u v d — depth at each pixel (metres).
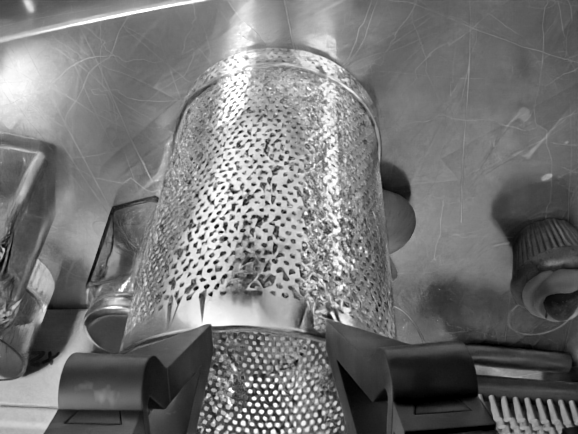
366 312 0.265
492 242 0.503
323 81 0.372
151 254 0.297
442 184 0.462
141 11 0.371
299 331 0.229
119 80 0.407
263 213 0.280
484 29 0.371
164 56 0.393
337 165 0.321
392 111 0.418
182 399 0.176
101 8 0.383
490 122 0.420
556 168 0.446
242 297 0.246
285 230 0.274
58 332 0.566
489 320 0.579
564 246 0.445
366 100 0.393
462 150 0.438
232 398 0.356
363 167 0.341
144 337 0.251
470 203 0.474
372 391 0.147
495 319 0.577
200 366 0.187
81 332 0.564
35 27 0.385
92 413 0.126
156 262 0.285
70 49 0.390
